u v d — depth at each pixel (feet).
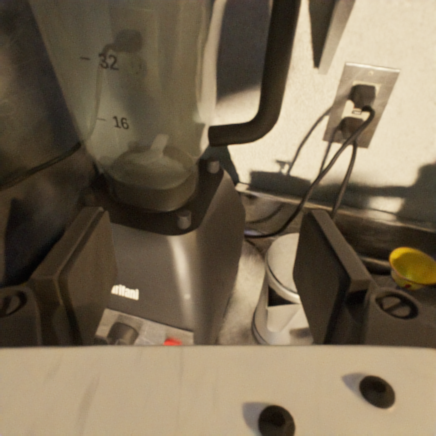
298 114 1.561
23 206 1.547
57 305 0.261
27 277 1.681
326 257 0.298
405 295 0.258
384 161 1.601
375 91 1.357
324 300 0.302
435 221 1.745
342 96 1.449
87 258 0.303
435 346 0.237
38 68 1.452
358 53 1.331
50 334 0.252
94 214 0.340
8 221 1.479
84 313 0.297
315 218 0.349
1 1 1.216
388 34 1.263
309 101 1.508
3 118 1.335
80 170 1.916
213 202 1.189
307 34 1.334
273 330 1.344
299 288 0.383
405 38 1.257
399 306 0.254
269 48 0.801
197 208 1.146
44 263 0.266
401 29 1.242
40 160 1.587
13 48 1.308
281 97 0.877
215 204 1.201
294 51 1.388
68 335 0.279
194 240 1.063
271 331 1.365
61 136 1.694
